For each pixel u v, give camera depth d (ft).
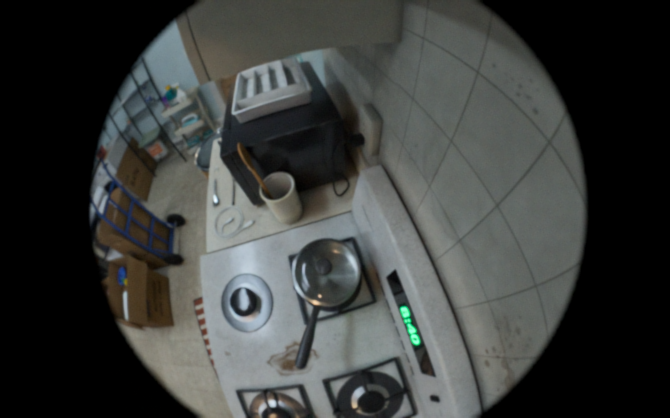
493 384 0.693
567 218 0.349
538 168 0.440
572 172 0.302
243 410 1.225
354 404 1.329
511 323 0.634
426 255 1.340
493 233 0.725
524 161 0.491
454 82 0.678
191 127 6.148
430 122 0.949
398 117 1.250
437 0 0.488
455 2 0.418
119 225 3.219
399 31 0.824
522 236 0.565
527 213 0.526
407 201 1.517
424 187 1.217
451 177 0.929
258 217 2.329
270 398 1.360
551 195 0.407
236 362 1.536
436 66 0.733
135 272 3.347
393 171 1.611
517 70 0.372
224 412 3.009
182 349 3.846
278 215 2.086
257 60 0.789
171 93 5.179
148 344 3.701
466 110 0.682
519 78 0.381
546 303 0.435
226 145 1.678
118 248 3.462
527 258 0.548
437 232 1.200
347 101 2.195
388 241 1.476
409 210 1.525
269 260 2.055
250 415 1.234
